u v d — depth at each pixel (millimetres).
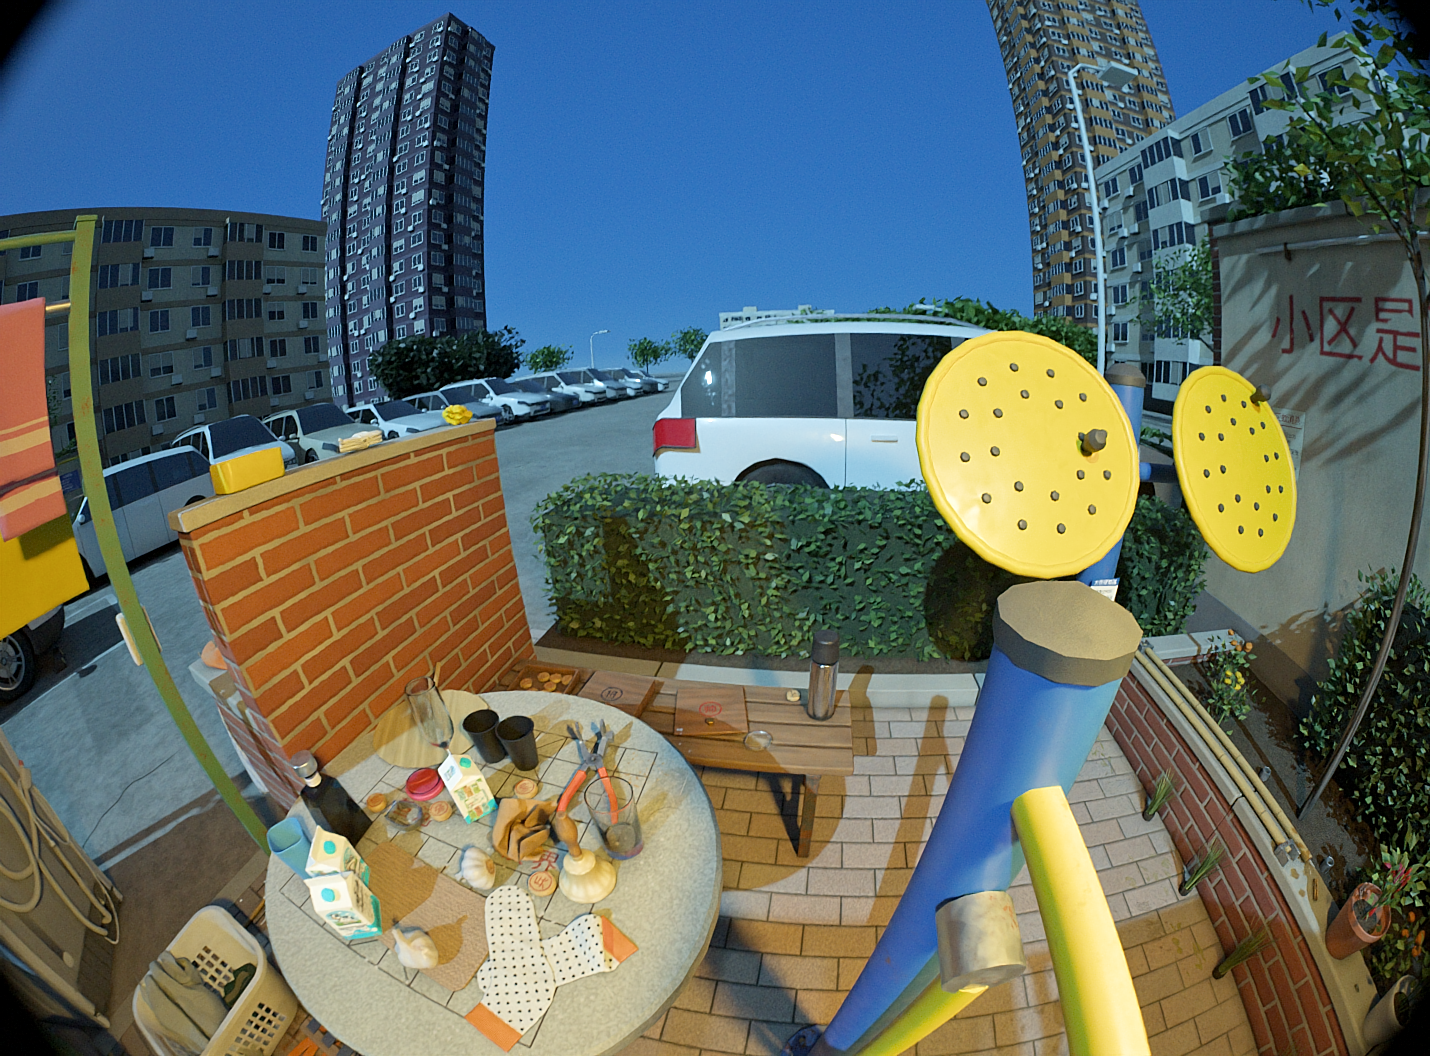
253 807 1058
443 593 1201
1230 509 633
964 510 764
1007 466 752
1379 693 370
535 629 2563
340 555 848
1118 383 775
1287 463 603
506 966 376
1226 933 449
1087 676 170
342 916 337
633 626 2194
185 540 497
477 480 1352
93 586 2604
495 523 1452
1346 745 394
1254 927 354
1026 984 650
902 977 299
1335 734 520
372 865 474
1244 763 713
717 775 1556
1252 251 992
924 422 794
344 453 928
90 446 327
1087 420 735
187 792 962
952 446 784
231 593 567
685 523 1988
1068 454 730
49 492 249
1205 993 345
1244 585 1302
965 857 234
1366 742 374
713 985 814
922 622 1931
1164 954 534
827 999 751
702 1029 693
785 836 1282
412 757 714
